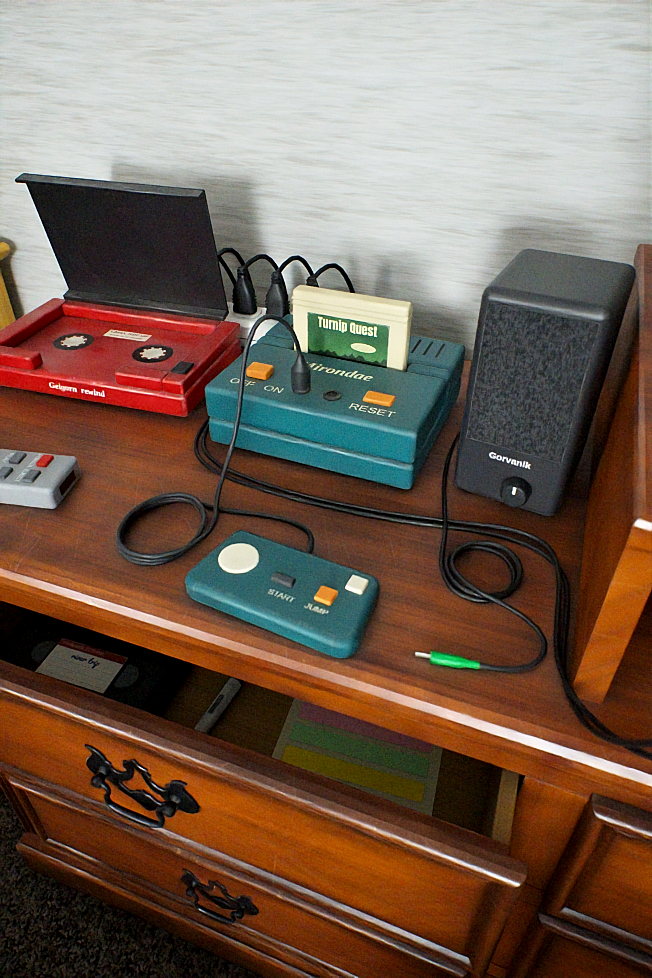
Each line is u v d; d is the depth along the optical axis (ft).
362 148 2.330
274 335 2.113
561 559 1.591
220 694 2.124
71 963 2.948
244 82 2.346
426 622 1.434
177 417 2.096
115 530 1.669
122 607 1.487
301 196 2.505
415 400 1.785
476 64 2.072
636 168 2.079
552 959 1.874
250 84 2.343
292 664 1.372
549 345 1.432
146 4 2.316
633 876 1.501
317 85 2.267
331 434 1.762
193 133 2.516
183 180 2.639
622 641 1.163
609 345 1.483
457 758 2.003
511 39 2.005
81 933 3.038
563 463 1.580
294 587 1.439
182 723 2.093
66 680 2.122
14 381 2.177
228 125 2.452
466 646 1.384
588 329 1.375
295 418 1.779
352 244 2.541
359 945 2.343
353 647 1.338
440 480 1.838
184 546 1.569
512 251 2.349
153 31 2.359
